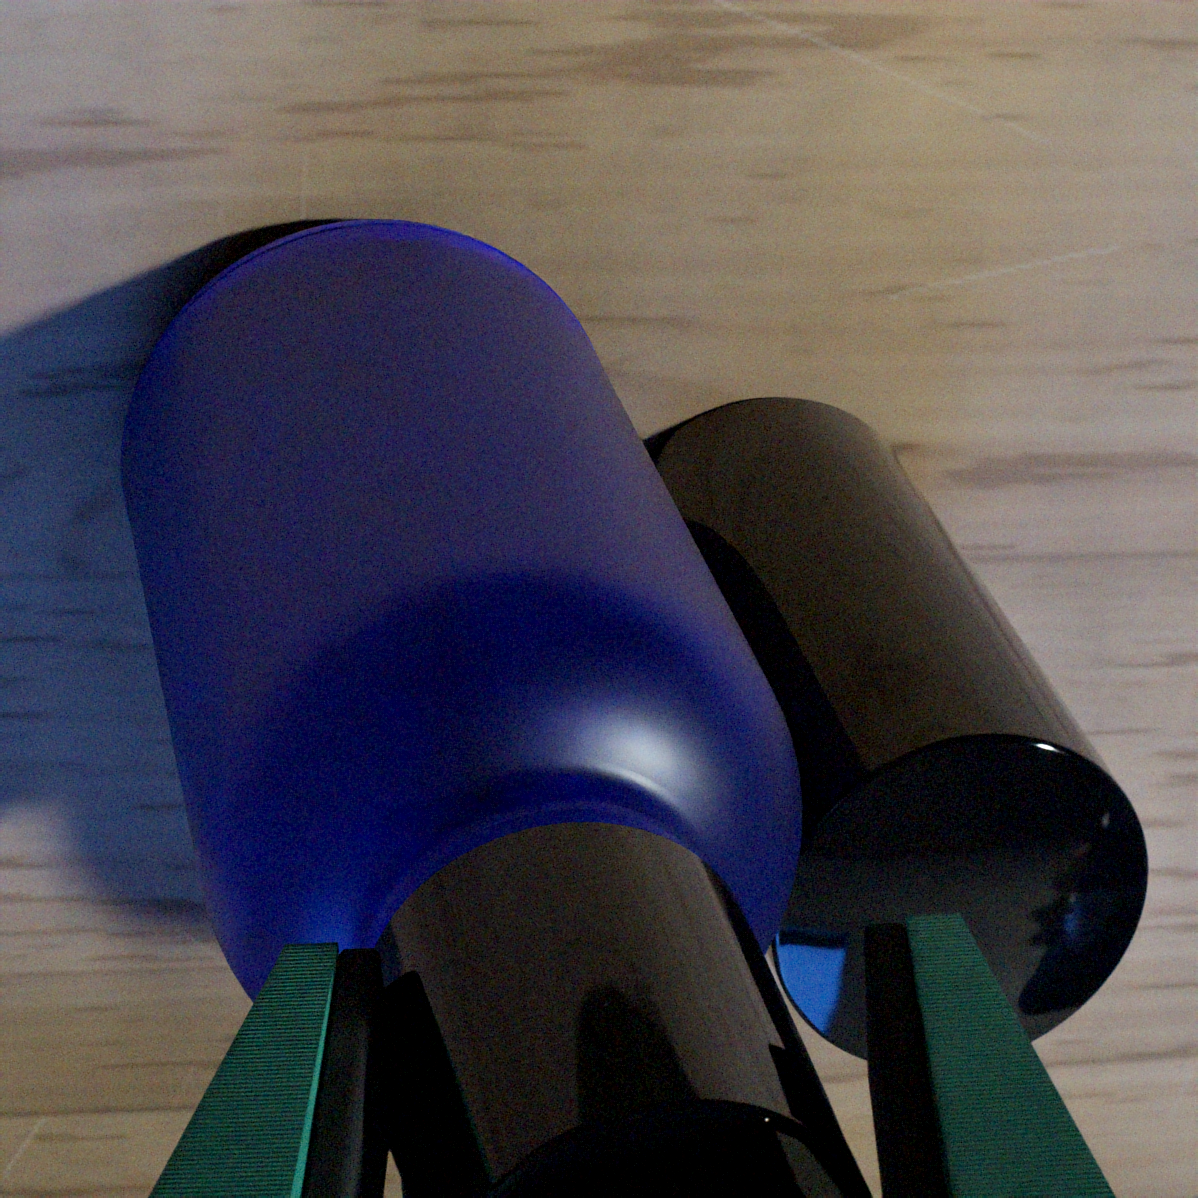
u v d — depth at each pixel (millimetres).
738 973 153
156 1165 251
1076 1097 262
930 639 198
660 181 221
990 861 190
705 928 155
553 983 149
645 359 227
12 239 216
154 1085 248
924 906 191
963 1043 144
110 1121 248
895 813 188
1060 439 235
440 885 160
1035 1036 198
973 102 222
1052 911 193
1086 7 220
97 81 212
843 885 190
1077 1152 134
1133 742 248
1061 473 236
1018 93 222
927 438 233
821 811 189
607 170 220
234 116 214
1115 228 228
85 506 225
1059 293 229
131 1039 245
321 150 216
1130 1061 262
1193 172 227
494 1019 149
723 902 160
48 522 225
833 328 228
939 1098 139
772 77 219
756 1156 142
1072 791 190
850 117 221
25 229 215
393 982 159
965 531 237
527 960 152
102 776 235
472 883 158
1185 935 257
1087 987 197
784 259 225
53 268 217
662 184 221
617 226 222
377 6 212
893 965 153
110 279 218
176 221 217
